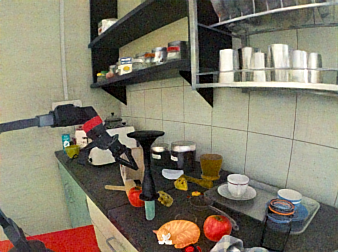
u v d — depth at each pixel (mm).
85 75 1493
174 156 953
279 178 758
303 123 632
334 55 477
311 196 660
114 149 577
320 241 444
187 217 611
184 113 1122
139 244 504
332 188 589
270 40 637
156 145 1069
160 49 978
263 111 750
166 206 679
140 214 637
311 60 460
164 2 742
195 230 491
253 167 850
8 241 668
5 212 1382
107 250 852
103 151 1061
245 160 876
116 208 675
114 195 767
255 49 601
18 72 1203
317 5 320
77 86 1483
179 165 951
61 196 1635
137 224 586
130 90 1532
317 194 639
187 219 601
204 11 644
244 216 595
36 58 1245
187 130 1135
